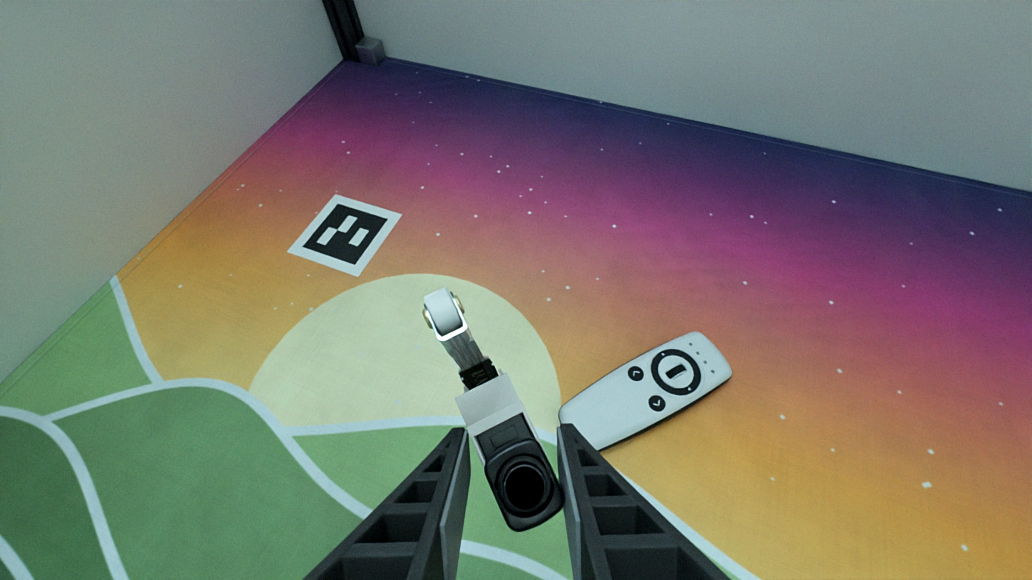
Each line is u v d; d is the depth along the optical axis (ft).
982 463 1.086
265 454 1.147
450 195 1.639
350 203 1.630
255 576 1.000
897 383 1.202
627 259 1.456
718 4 1.474
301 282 1.443
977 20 1.263
